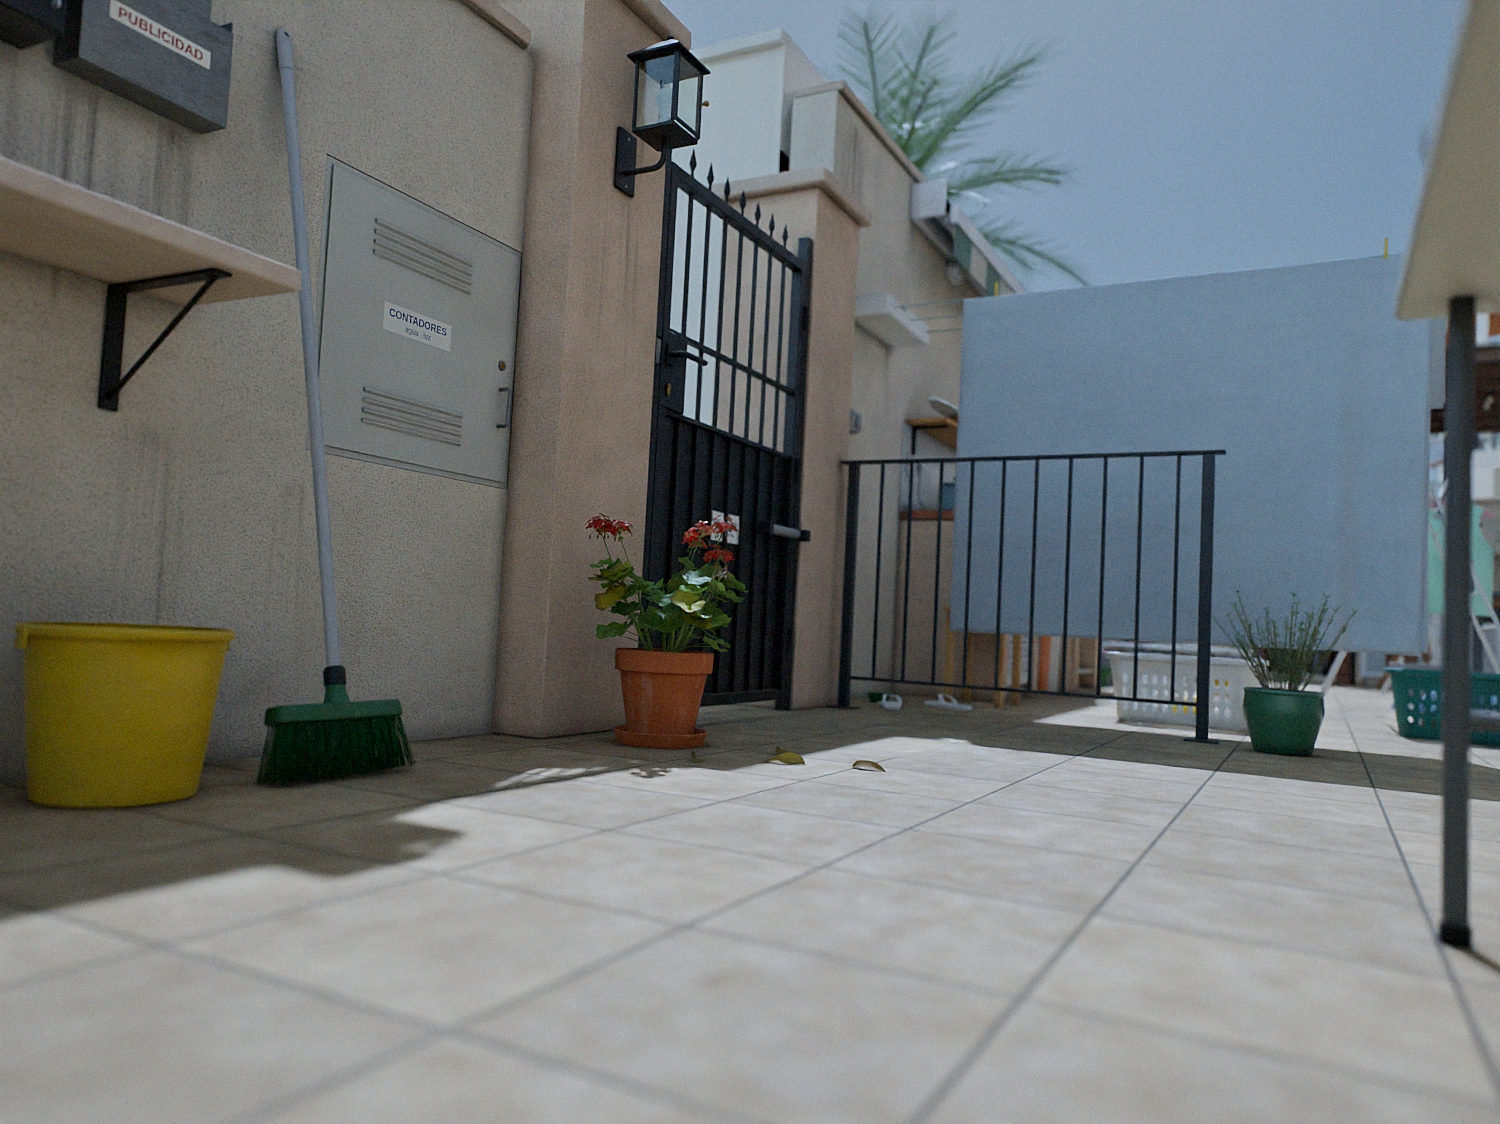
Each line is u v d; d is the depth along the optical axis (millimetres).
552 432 2588
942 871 1359
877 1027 817
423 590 2399
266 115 2029
